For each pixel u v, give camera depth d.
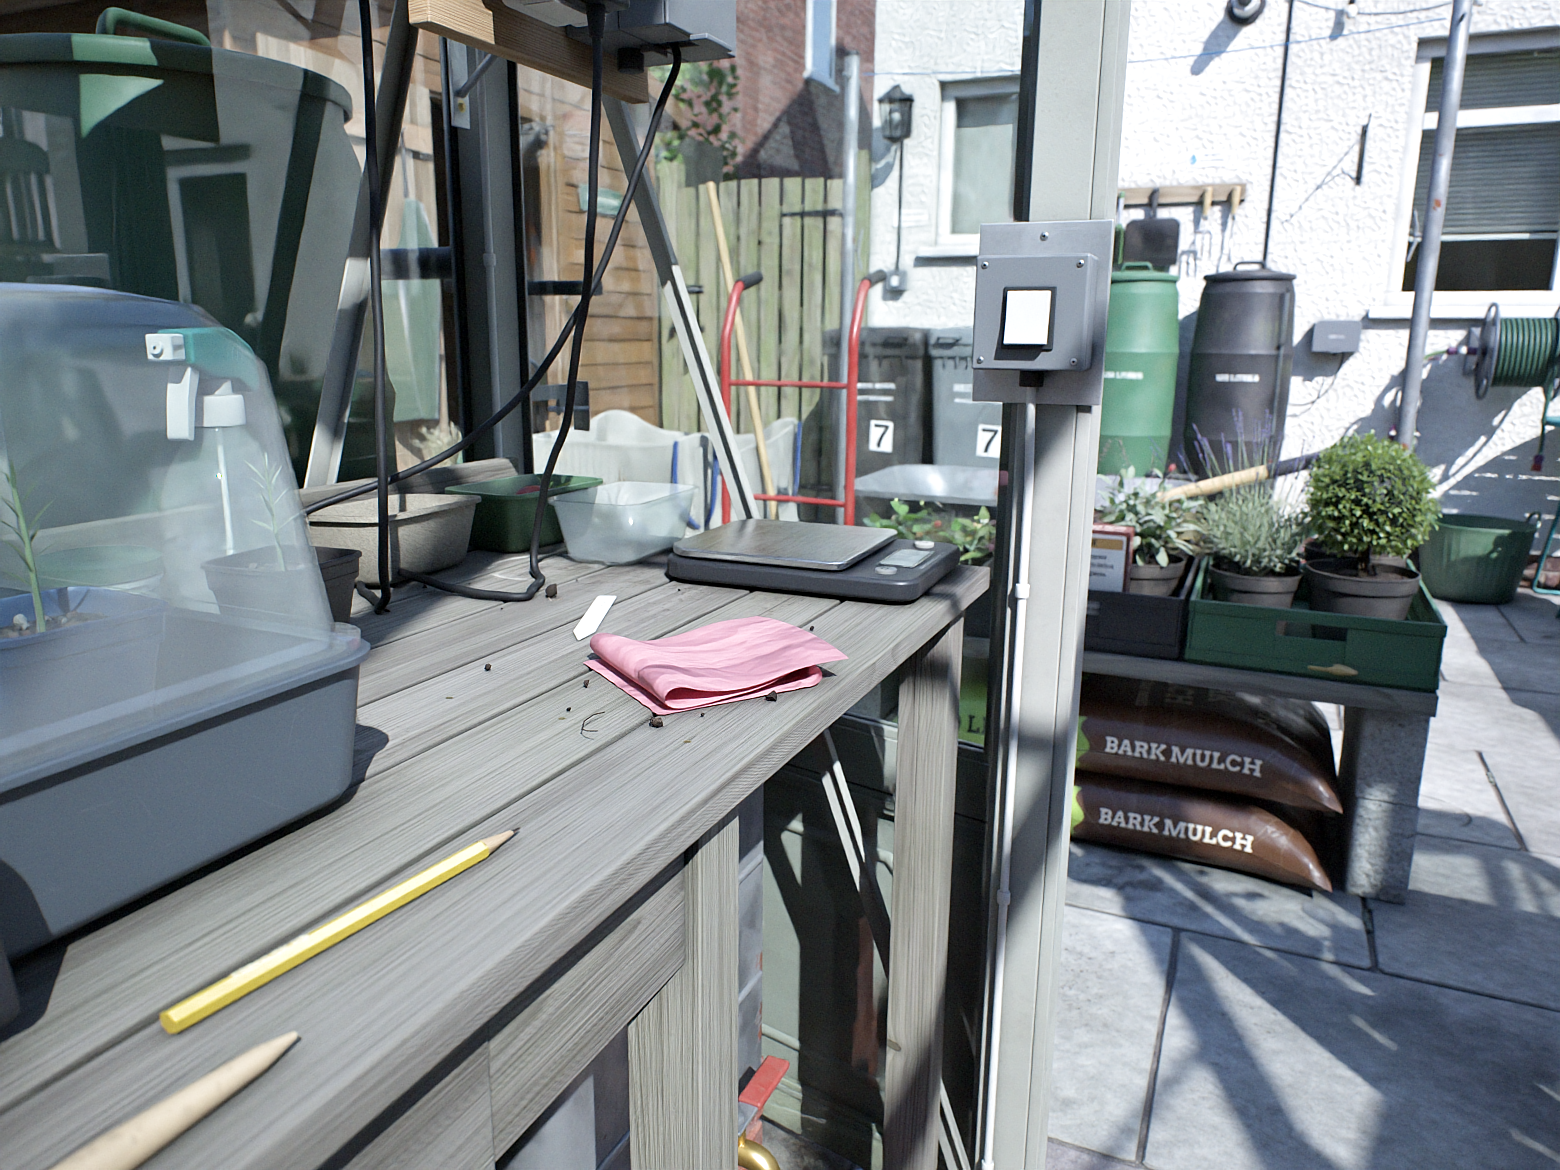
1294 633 2.156
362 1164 0.345
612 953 0.483
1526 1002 1.682
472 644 0.719
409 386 4.006
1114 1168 1.339
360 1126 0.308
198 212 0.957
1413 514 1.948
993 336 0.894
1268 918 1.914
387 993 0.341
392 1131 0.356
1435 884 2.038
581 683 0.641
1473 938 1.856
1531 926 1.895
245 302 0.988
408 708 0.597
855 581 0.831
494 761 0.524
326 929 0.365
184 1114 0.277
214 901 0.395
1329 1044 1.576
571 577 0.916
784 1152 1.361
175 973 0.350
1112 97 0.868
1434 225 2.675
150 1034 0.320
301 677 0.422
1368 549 2.022
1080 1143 1.382
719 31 0.874
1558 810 2.361
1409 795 1.921
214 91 0.962
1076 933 1.865
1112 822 2.123
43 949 0.363
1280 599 2.068
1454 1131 1.405
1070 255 0.857
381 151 0.986
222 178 0.964
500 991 0.362
